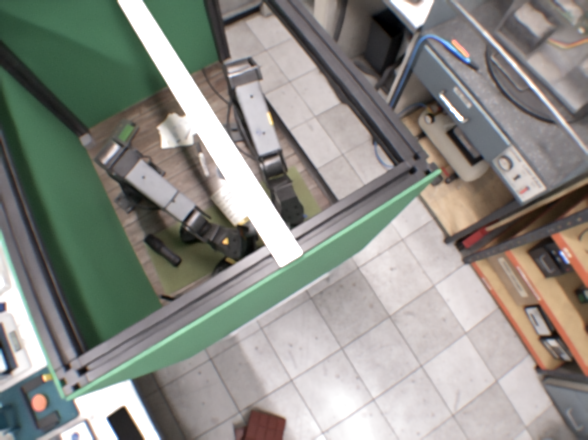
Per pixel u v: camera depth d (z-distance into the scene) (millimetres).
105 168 780
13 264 495
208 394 1707
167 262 1130
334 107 2160
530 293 1581
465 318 1806
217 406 1691
